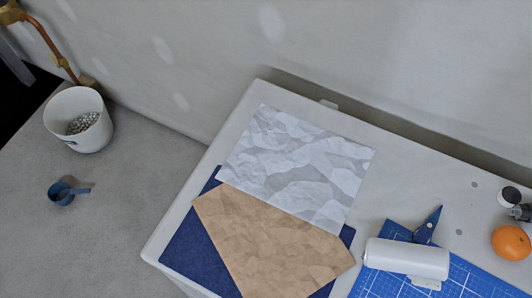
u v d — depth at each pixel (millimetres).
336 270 826
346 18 924
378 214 885
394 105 1084
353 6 888
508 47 792
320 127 986
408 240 855
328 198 902
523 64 807
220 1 1078
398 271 783
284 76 1210
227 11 1097
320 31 994
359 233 866
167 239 868
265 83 1052
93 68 1841
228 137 980
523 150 994
